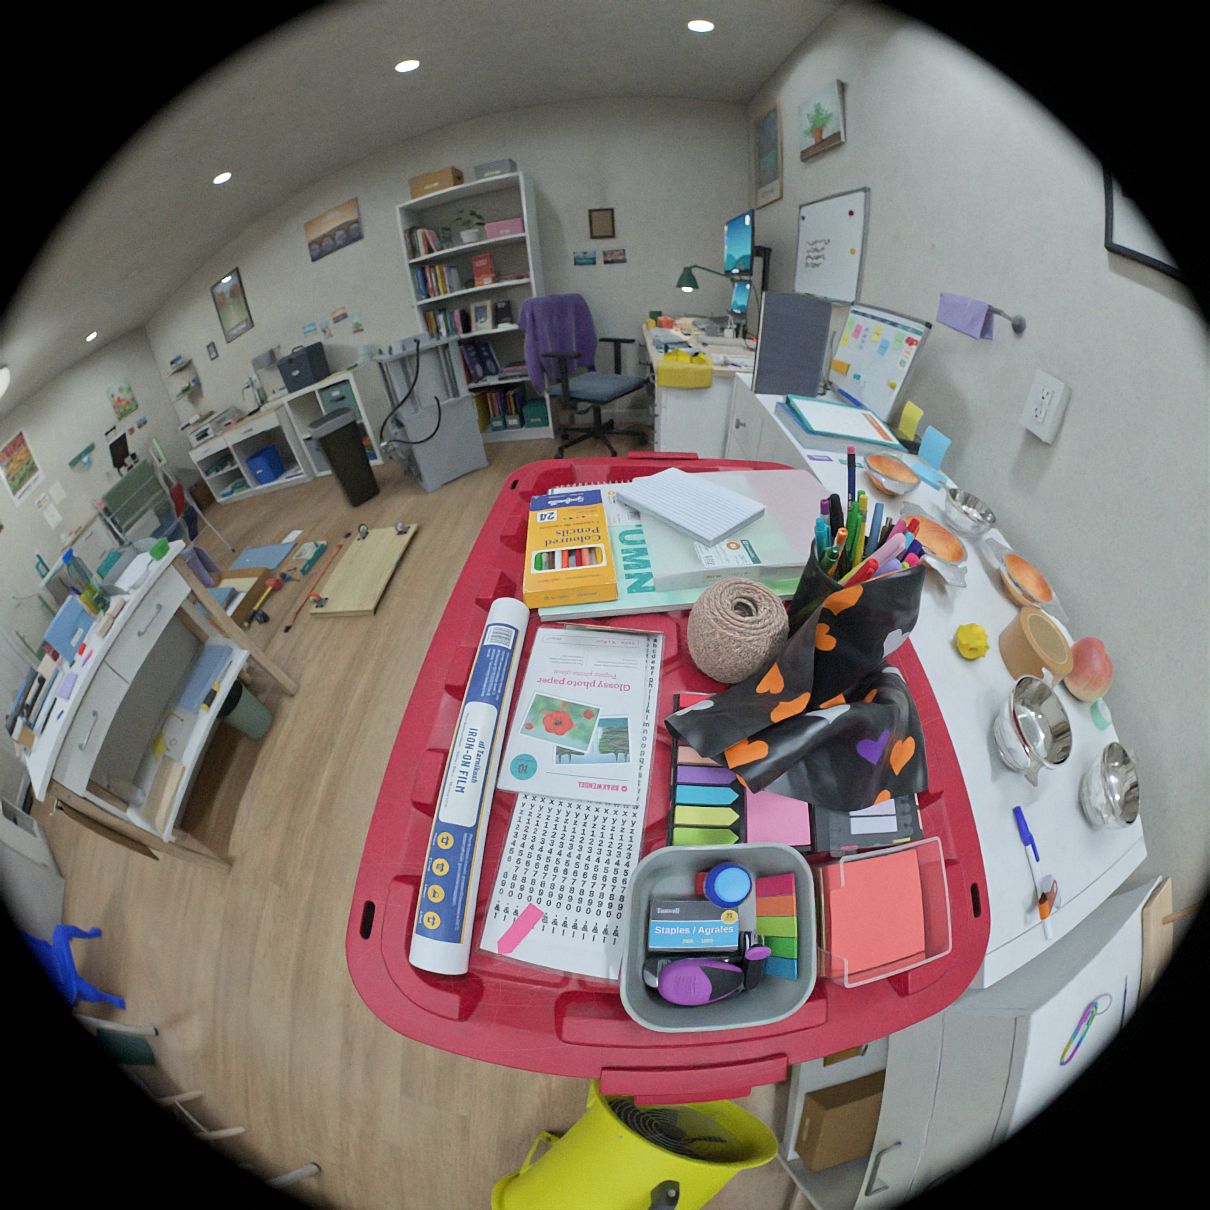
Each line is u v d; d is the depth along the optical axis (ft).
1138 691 0.546
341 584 4.994
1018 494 1.417
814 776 0.726
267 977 1.551
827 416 2.147
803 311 2.298
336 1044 1.281
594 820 0.791
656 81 2.244
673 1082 0.337
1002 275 0.909
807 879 0.526
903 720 0.686
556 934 0.615
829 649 0.786
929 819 0.658
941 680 0.957
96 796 1.219
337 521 6.572
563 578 1.199
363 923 0.577
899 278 1.934
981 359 1.431
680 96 2.698
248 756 3.200
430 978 0.499
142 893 1.530
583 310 6.090
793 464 2.195
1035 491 1.269
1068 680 0.773
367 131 2.354
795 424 2.187
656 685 1.028
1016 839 0.550
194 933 1.543
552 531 1.369
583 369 7.726
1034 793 0.615
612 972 0.556
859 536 0.869
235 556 6.276
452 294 5.641
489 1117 1.047
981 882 0.483
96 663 1.222
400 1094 1.064
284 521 6.979
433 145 3.450
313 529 6.497
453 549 5.535
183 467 8.087
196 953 1.381
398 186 4.087
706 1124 0.862
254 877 2.254
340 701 3.773
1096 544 0.855
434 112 2.497
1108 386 0.521
